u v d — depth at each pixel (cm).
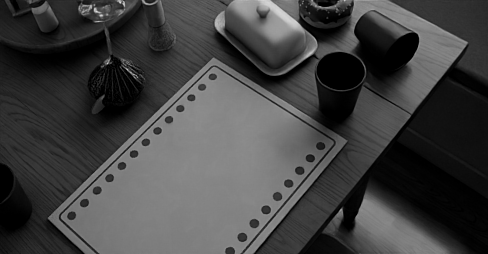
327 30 104.9
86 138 96.2
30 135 97.4
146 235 85.3
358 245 161.0
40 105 100.8
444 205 165.3
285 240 83.8
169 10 110.8
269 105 96.3
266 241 83.9
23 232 87.6
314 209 86.1
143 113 98.0
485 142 150.2
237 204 87.0
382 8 106.8
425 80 97.2
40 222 88.3
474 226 161.0
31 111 100.3
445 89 145.6
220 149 92.4
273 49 96.7
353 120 94.0
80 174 92.5
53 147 95.7
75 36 103.7
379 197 168.4
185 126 95.3
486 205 164.1
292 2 109.4
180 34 107.1
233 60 102.8
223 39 105.6
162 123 96.0
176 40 106.4
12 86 103.7
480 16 143.8
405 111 94.3
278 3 109.5
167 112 97.1
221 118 95.6
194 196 88.2
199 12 109.8
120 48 106.5
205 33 106.8
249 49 102.5
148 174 91.0
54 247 85.9
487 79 133.3
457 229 160.9
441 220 162.8
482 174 159.8
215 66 101.7
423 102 95.7
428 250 158.4
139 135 95.1
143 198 88.7
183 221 86.1
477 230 160.2
